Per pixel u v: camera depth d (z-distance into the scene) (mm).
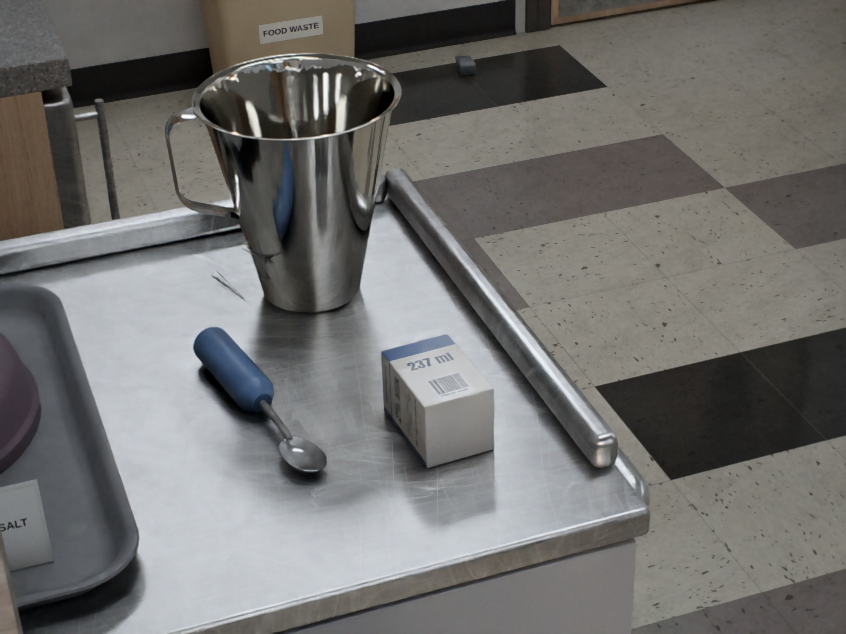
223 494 1189
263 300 1423
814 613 2447
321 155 1283
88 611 1085
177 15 4085
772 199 3583
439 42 4375
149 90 4153
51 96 2080
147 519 1166
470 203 3604
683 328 3140
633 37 4400
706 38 4381
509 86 4143
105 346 1365
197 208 1360
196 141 3914
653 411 2906
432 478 1199
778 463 2766
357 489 1190
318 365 1332
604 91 4101
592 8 4481
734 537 2603
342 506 1173
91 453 1218
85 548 1135
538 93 4101
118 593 1099
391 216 1549
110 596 1097
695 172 3704
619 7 4510
